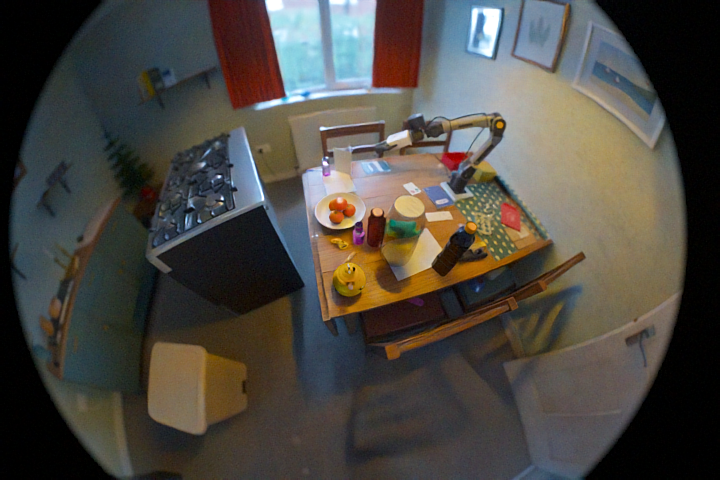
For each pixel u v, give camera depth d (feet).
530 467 1.479
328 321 2.136
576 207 1.949
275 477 2.118
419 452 2.451
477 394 3.029
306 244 5.581
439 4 2.874
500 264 2.286
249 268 3.249
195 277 2.702
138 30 1.842
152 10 1.630
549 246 2.589
